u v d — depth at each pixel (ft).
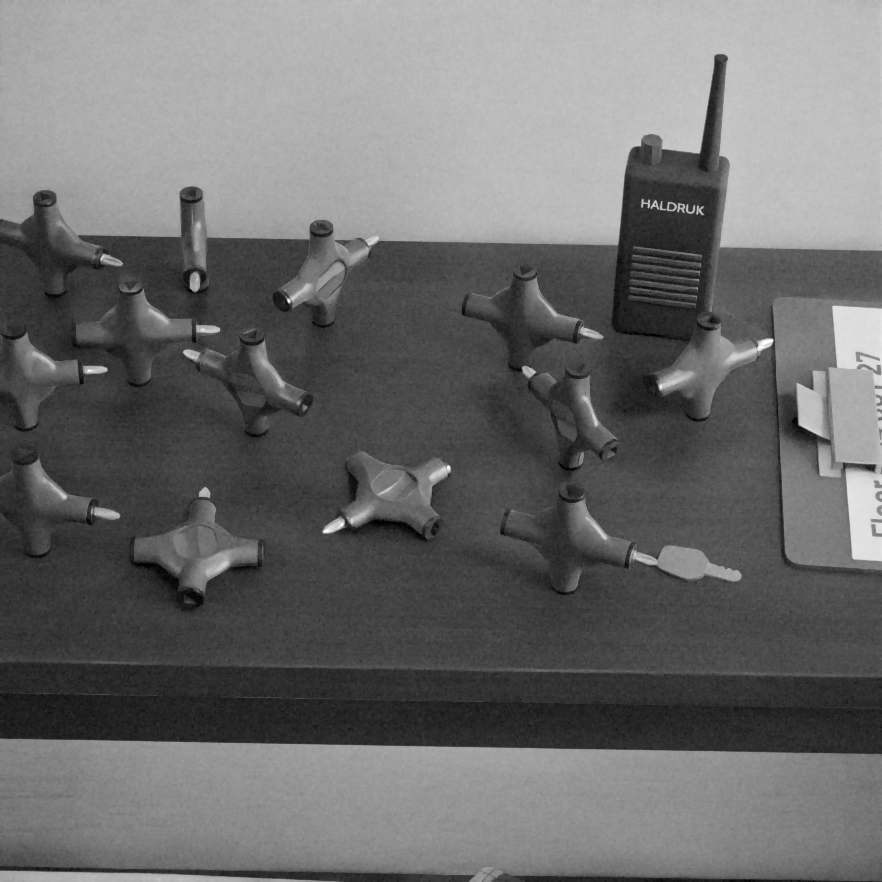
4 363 4.121
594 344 4.448
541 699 3.866
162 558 3.941
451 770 5.935
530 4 4.390
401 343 4.439
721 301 4.554
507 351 4.427
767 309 4.538
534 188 4.683
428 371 4.378
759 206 4.710
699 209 4.238
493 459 4.199
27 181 4.679
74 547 4.010
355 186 4.683
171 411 4.279
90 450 4.196
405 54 4.468
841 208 4.712
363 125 4.581
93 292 4.537
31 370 4.137
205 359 4.186
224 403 4.299
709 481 4.166
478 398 4.323
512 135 4.595
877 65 4.477
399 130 4.589
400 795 6.005
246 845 6.153
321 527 4.059
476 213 4.727
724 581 3.979
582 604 3.931
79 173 4.665
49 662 3.814
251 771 5.943
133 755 5.903
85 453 4.189
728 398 4.337
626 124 4.575
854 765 5.912
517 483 4.152
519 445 4.228
